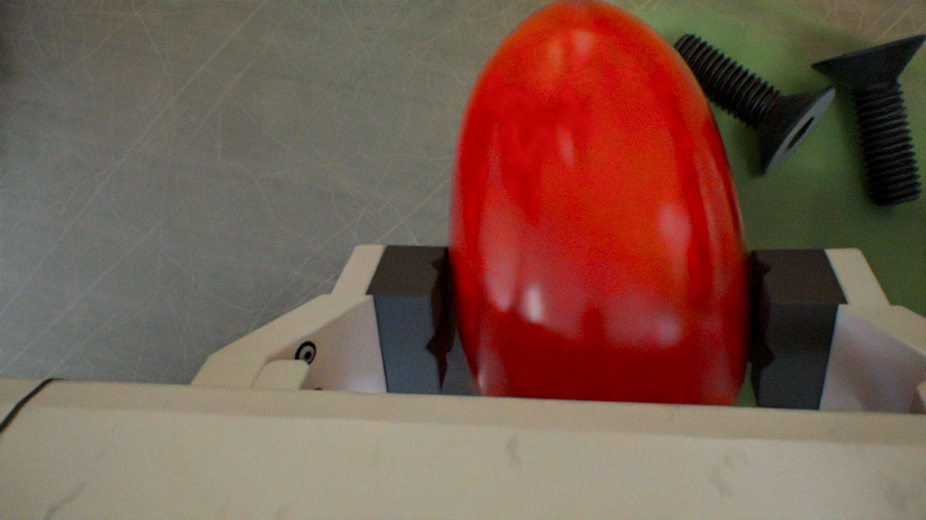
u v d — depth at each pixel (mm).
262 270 160
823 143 144
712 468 72
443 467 74
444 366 128
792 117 129
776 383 115
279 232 160
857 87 135
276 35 163
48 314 166
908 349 98
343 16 161
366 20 160
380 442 78
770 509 68
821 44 146
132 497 74
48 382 91
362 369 120
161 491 75
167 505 73
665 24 149
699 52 141
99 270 165
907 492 68
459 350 153
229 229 161
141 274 164
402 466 75
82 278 166
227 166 162
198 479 76
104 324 164
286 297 159
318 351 111
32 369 166
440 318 130
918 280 140
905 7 144
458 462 75
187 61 165
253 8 164
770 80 146
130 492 75
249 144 162
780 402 116
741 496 69
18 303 167
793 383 114
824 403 114
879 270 141
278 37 162
